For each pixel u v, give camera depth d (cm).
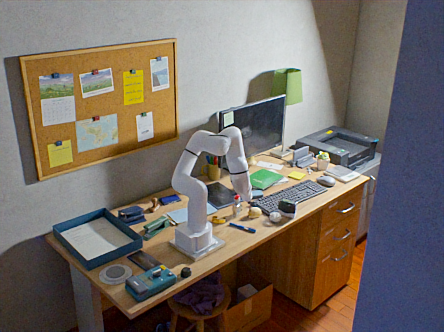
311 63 303.4
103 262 181.3
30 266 202.2
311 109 320.0
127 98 209.1
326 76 320.7
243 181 195.6
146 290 162.8
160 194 236.7
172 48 218.4
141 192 233.9
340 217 253.3
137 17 201.8
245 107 234.8
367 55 329.5
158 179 239.3
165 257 187.1
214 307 203.1
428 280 76.1
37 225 198.5
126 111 210.9
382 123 335.3
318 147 295.6
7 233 190.0
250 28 253.3
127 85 207.0
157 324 255.5
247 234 203.9
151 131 224.4
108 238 197.1
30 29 171.8
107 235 199.3
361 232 325.4
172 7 213.1
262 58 267.8
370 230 81.8
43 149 188.3
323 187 243.6
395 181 75.6
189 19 222.0
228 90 255.9
